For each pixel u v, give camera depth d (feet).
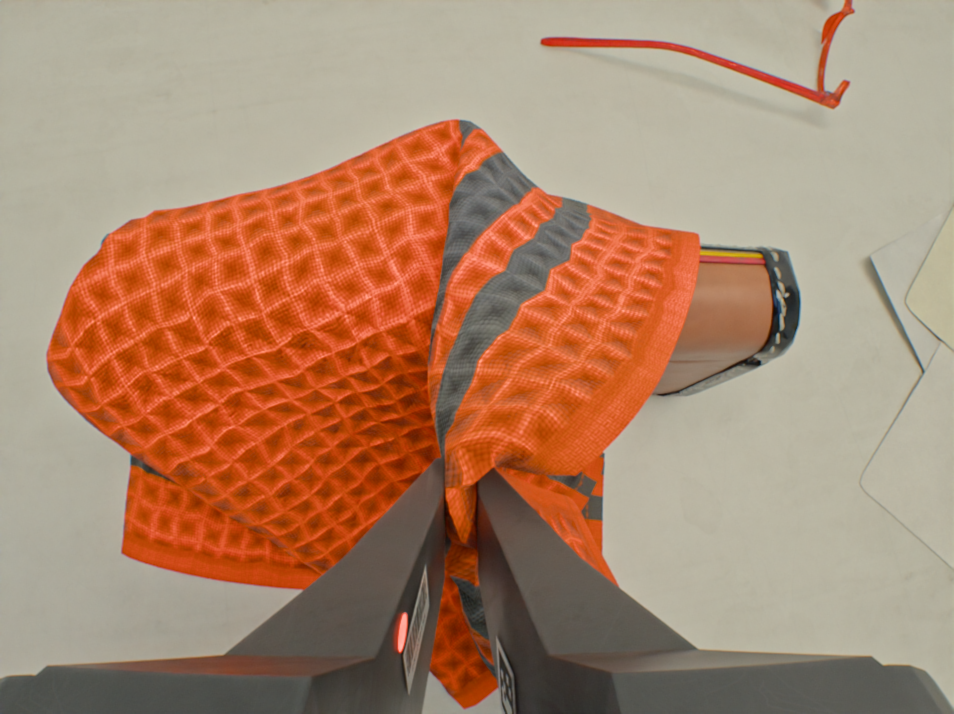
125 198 0.863
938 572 0.843
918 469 0.869
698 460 0.850
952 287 0.934
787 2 1.034
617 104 0.958
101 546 0.765
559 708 0.214
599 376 0.404
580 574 0.276
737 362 0.656
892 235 0.952
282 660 0.206
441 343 0.449
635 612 0.249
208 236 0.532
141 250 0.520
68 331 0.510
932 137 1.001
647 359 0.432
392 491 0.692
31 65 0.897
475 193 0.503
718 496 0.842
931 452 0.875
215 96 0.907
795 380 0.886
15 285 0.825
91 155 0.873
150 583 0.761
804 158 0.967
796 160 0.964
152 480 0.757
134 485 0.753
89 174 0.867
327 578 0.273
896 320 0.920
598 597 0.259
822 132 0.981
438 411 0.420
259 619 0.763
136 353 0.521
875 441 0.877
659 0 1.009
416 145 0.585
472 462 0.358
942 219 0.965
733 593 0.816
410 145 0.587
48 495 0.772
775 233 0.933
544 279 0.470
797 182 0.956
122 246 0.519
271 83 0.919
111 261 0.513
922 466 0.871
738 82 0.987
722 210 0.934
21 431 0.785
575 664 0.192
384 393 0.596
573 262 0.501
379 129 0.916
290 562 0.768
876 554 0.842
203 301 0.519
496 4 0.980
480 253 0.470
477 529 0.387
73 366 0.519
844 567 0.835
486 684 0.750
